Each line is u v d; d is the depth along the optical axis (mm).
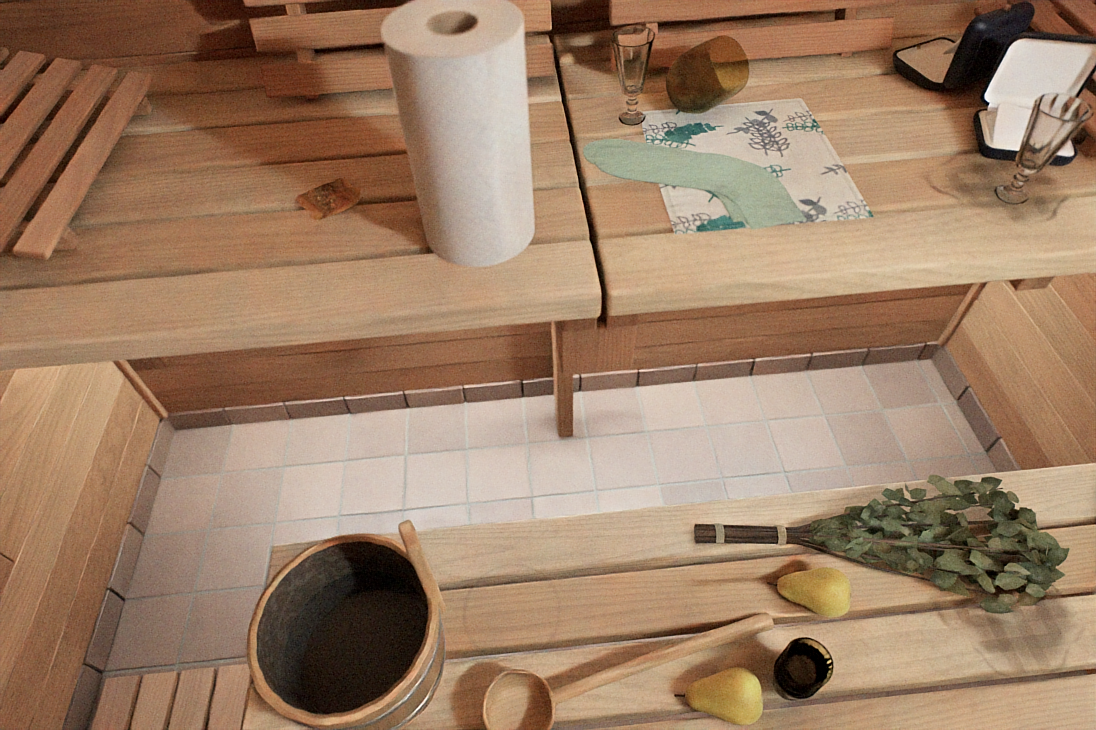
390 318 706
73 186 802
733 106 919
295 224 795
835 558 1008
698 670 917
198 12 1005
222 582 1517
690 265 729
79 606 1354
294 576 863
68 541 1339
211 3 997
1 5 974
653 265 731
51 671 1261
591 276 724
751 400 1778
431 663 811
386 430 1758
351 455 1714
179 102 975
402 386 1730
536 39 1057
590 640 959
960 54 857
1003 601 918
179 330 696
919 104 909
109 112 898
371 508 1619
